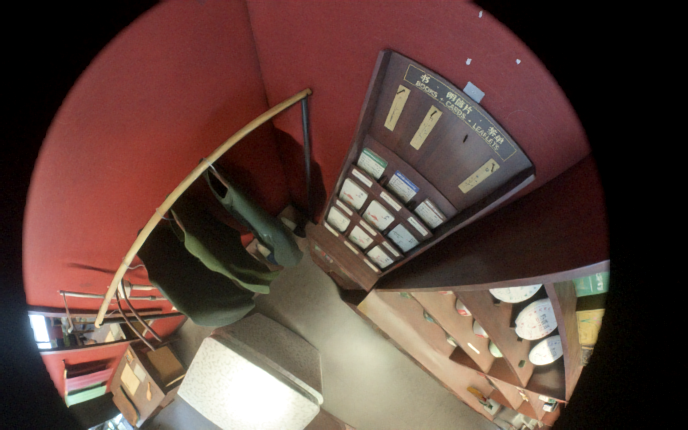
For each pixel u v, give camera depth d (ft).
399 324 3.222
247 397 2.596
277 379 2.694
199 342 5.678
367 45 0.893
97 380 1.812
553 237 0.459
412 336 3.170
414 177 1.758
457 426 4.726
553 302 0.436
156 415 4.464
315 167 3.352
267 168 3.996
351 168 2.172
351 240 3.248
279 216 5.838
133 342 3.428
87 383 1.406
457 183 1.392
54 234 0.708
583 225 0.236
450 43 0.484
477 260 1.144
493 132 0.764
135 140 1.293
